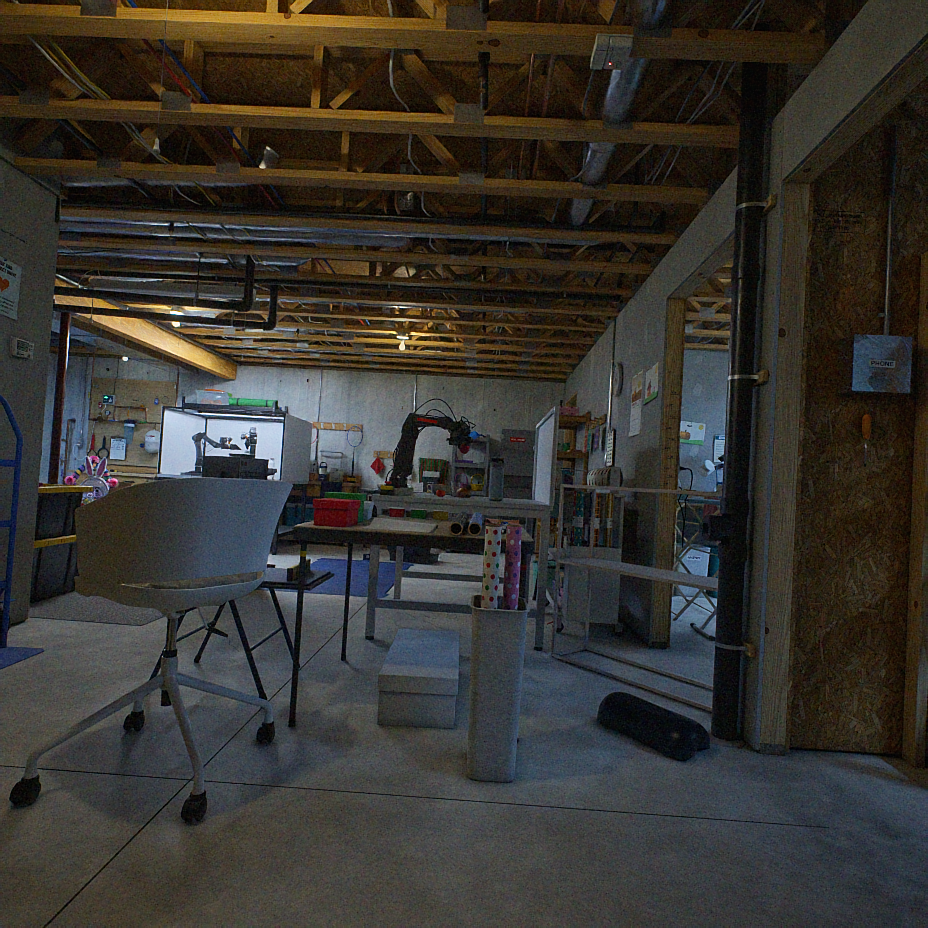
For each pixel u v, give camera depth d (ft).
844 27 6.107
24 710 6.857
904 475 7.068
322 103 7.990
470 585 16.979
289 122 8.022
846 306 7.145
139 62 7.965
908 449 7.075
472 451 25.875
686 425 19.267
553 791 5.737
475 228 11.018
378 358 23.932
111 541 5.058
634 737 7.025
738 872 4.662
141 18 6.315
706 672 9.921
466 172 9.421
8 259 9.705
